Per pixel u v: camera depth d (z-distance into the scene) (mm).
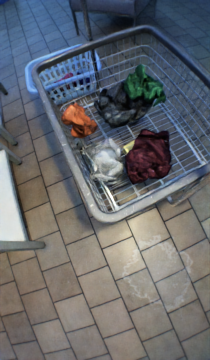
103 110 836
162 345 864
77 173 512
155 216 1105
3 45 1892
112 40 709
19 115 1468
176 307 927
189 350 832
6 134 1221
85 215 1154
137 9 1264
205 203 1091
